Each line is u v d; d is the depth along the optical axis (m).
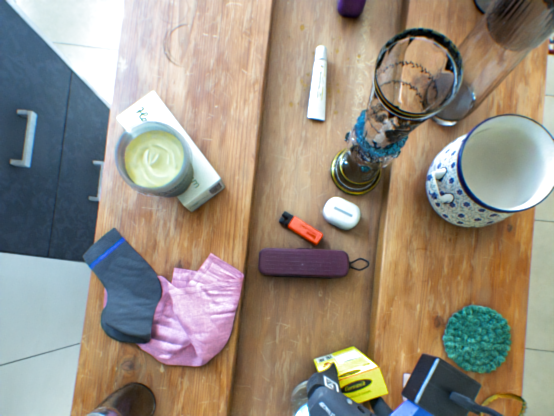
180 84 0.454
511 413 0.438
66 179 0.939
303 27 0.494
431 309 0.443
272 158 0.486
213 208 0.447
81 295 1.063
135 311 0.428
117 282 0.439
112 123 0.451
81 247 1.036
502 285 0.445
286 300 0.477
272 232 0.482
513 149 0.412
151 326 0.425
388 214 0.449
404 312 0.443
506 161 0.429
